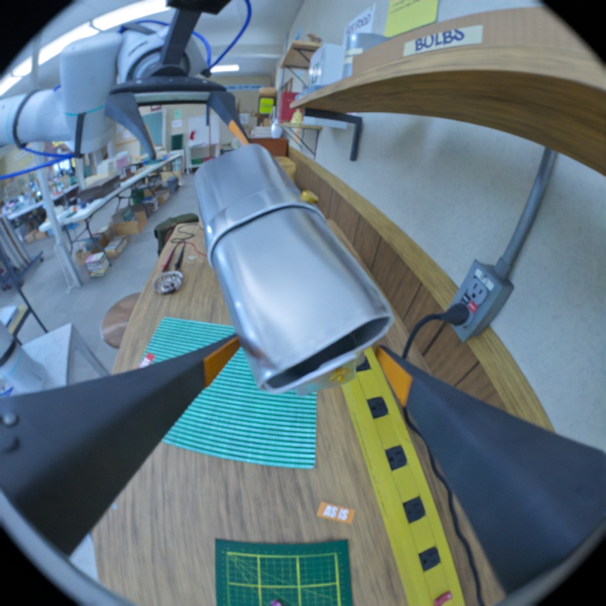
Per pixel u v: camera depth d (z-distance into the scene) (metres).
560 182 0.141
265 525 0.213
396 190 0.506
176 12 0.083
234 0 0.814
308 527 0.216
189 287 0.547
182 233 0.759
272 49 2.172
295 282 0.101
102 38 0.080
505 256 0.237
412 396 0.068
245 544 0.185
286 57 0.837
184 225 0.804
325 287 0.098
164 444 0.274
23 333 1.120
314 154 1.135
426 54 0.087
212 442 0.293
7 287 1.389
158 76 0.142
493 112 0.116
